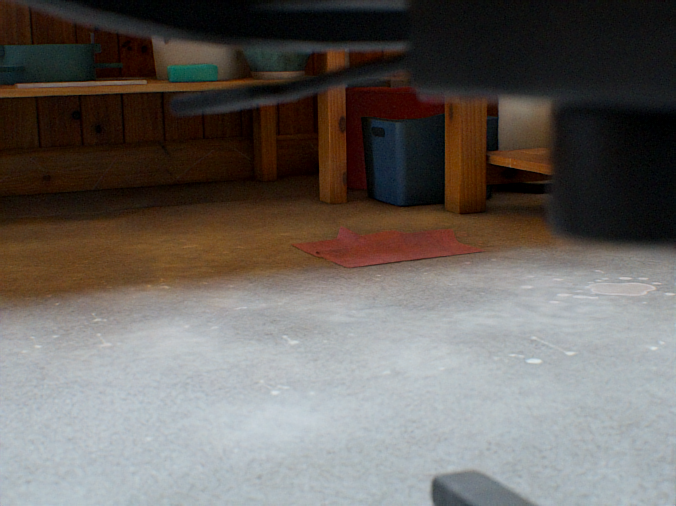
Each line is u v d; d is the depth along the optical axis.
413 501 0.901
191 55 2.498
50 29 2.766
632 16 0.304
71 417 1.118
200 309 1.563
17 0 0.530
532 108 2.627
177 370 1.273
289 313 1.531
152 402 1.161
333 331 1.433
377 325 1.459
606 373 1.235
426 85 0.389
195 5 0.559
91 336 1.427
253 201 2.614
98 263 1.904
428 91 0.390
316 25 0.602
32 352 1.357
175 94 2.930
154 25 0.548
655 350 1.321
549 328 1.430
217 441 1.044
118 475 0.965
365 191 2.755
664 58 0.297
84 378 1.248
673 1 0.292
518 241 2.045
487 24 0.356
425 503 0.897
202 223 2.308
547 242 2.030
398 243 1.983
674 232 0.333
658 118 0.325
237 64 2.545
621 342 1.359
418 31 0.387
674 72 0.294
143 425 1.091
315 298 1.618
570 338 1.381
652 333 1.397
